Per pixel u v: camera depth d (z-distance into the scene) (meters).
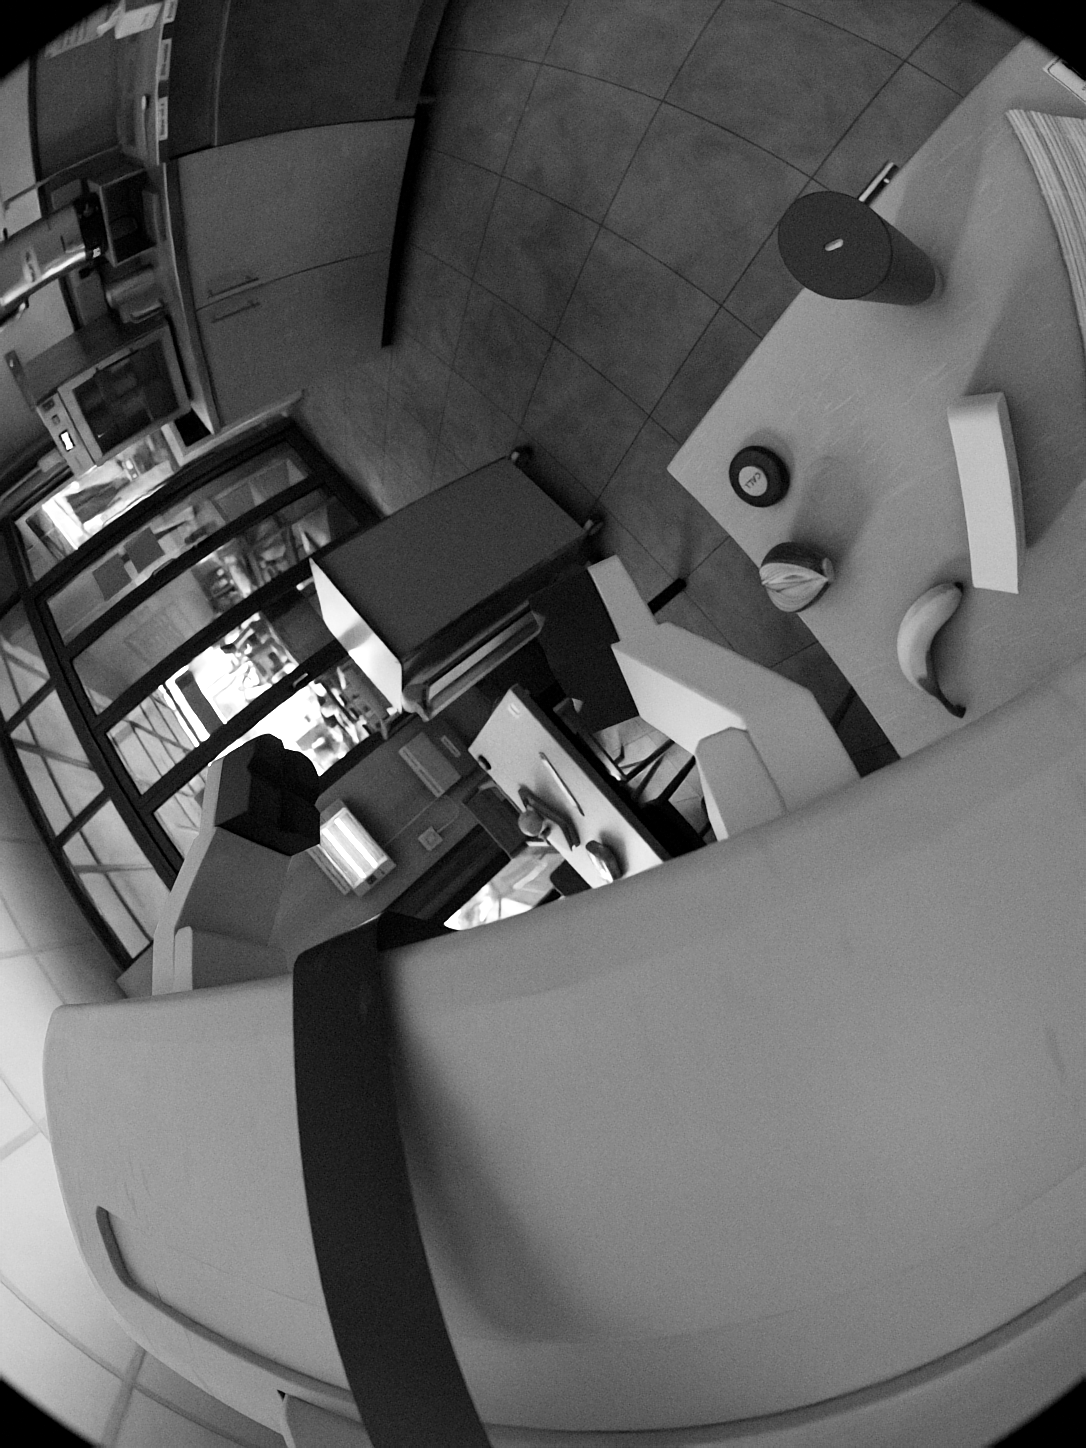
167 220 0.581
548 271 1.058
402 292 1.439
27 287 0.478
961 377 0.236
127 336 0.921
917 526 0.350
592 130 0.632
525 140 0.728
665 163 0.633
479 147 0.799
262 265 0.937
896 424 0.306
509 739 1.471
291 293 1.109
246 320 1.083
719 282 0.815
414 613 1.367
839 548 0.427
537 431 1.558
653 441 1.281
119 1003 0.054
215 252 0.784
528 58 0.481
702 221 0.714
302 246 0.966
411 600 1.376
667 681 0.055
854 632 0.474
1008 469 0.207
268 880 0.082
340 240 1.032
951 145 0.094
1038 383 0.188
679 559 1.520
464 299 1.309
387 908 2.304
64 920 1.575
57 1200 0.491
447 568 1.436
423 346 1.599
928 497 0.325
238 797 0.074
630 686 0.067
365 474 2.650
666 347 1.036
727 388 0.397
